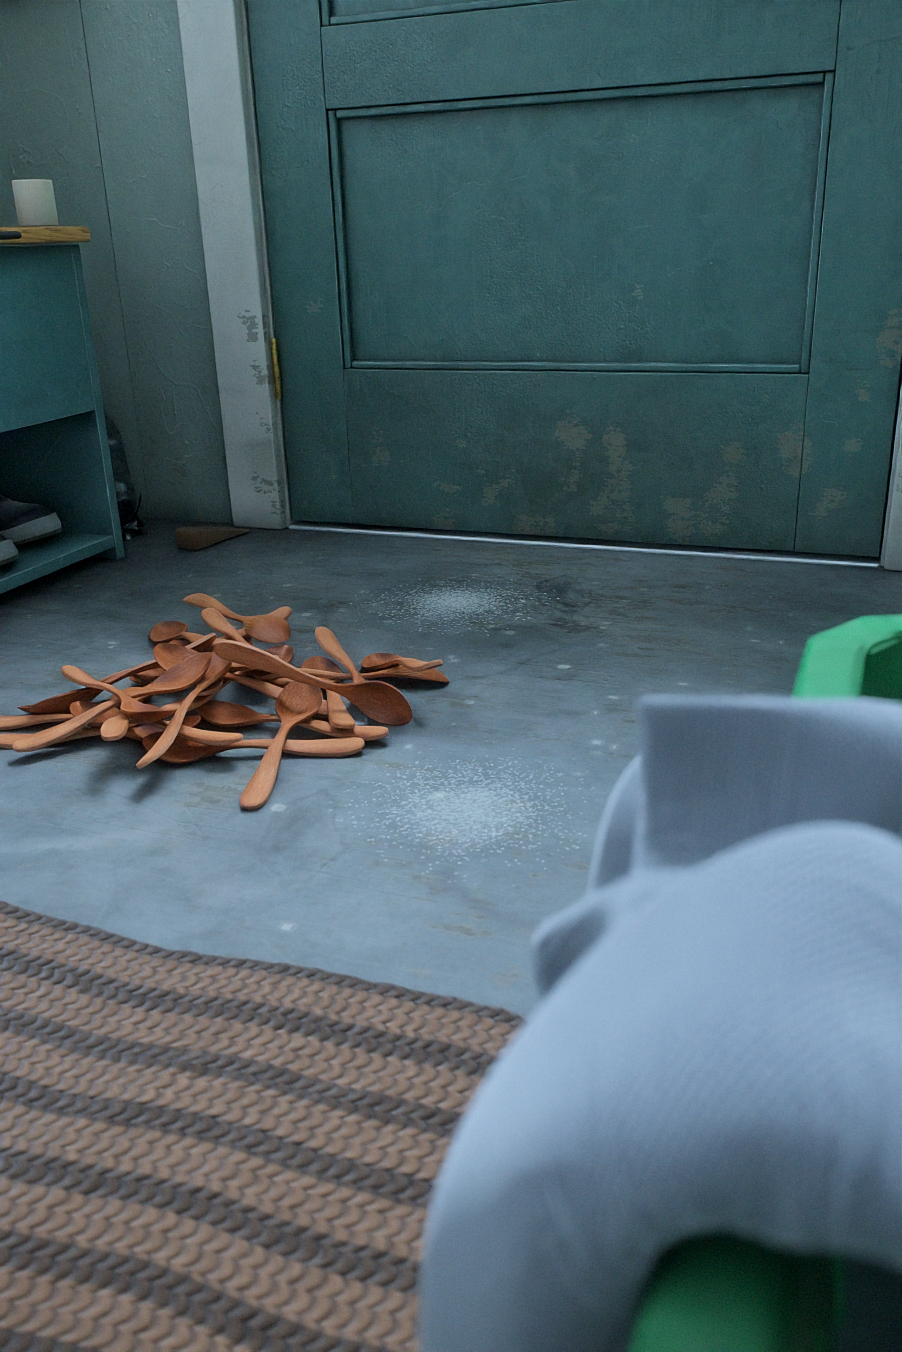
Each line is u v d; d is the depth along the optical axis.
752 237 1.433
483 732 1.050
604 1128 0.199
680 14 1.357
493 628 1.323
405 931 0.755
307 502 1.786
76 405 1.541
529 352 1.589
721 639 1.264
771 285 1.445
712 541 1.577
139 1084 0.616
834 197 1.369
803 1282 0.201
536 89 1.445
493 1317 0.216
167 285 1.733
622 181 1.464
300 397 1.723
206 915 0.781
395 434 1.690
